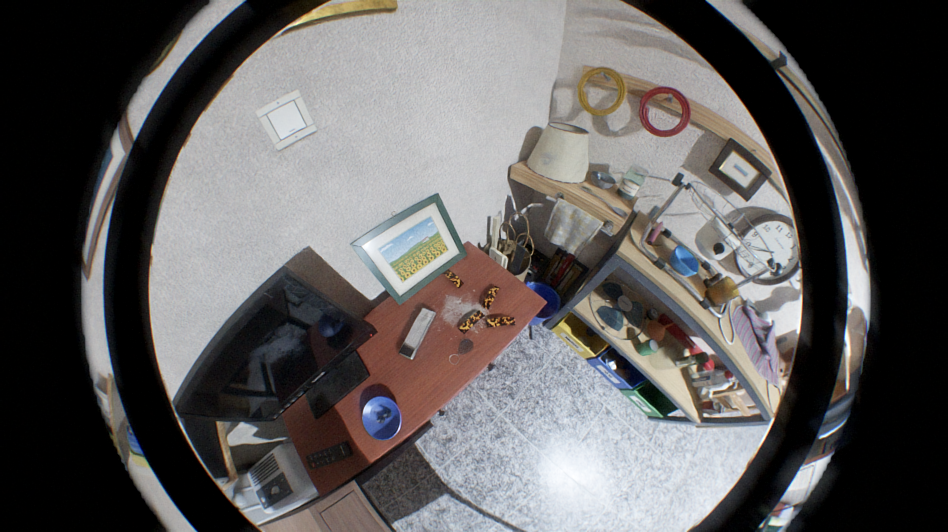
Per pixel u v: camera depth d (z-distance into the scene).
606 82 0.330
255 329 0.179
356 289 0.533
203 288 0.169
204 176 0.098
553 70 0.396
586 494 0.576
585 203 0.513
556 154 0.501
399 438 0.359
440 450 0.762
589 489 0.589
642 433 0.701
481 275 0.599
